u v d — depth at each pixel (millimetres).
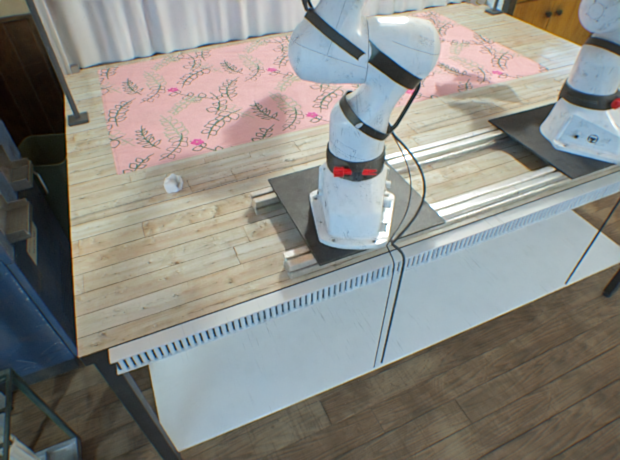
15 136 2258
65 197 1894
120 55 1646
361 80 729
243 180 1100
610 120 1026
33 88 2157
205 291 846
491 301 1580
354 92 814
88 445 1457
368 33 685
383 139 817
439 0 2045
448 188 1060
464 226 967
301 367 1408
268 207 1000
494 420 1491
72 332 1596
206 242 943
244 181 1096
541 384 1581
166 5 1612
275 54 1671
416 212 856
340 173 824
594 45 981
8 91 2112
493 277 1661
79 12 1518
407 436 1461
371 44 682
